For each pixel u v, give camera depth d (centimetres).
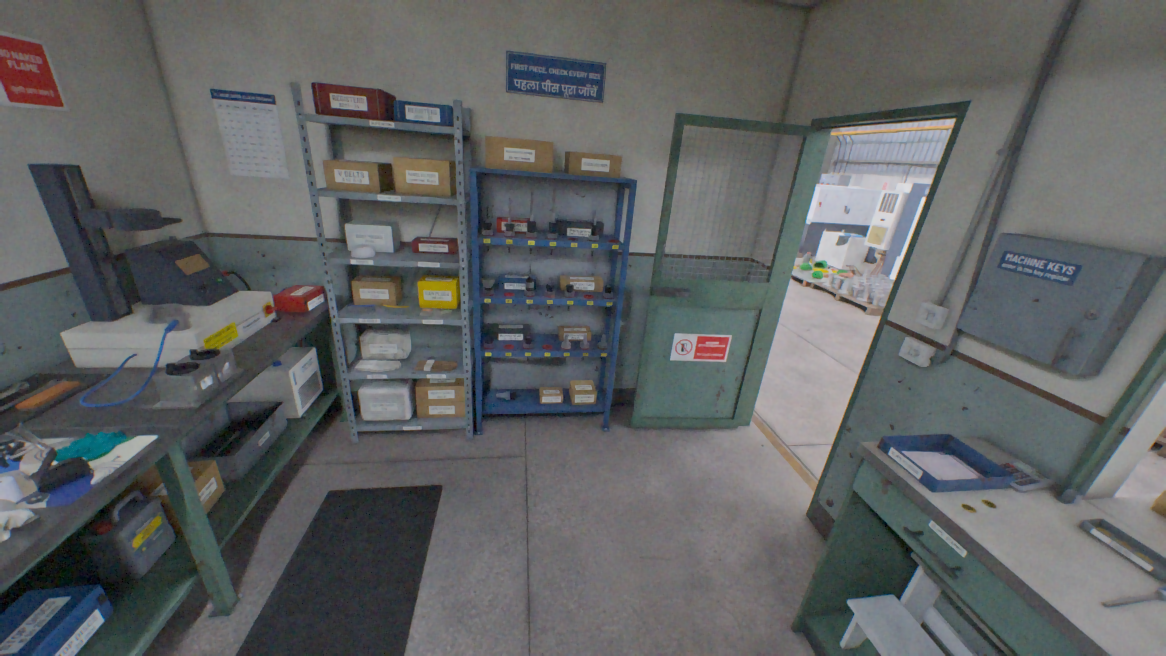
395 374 243.4
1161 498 113.6
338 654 151.0
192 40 200.2
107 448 119.3
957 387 153.0
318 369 261.2
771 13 233.1
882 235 726.5
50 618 123.6
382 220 244.6
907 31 175.1
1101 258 109.4
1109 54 114.8
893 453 127.7
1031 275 124.2
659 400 288.4
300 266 247.7
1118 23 113.2
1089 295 111.6
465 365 247.5
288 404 235.3
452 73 221.4
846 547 154.1
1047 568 95.3
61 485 106.8
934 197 162.6
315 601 167.4
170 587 147.8
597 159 226.4
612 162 228.6
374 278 247.1
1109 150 114.5
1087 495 118.7
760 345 282.2
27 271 148.7
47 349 155.5
